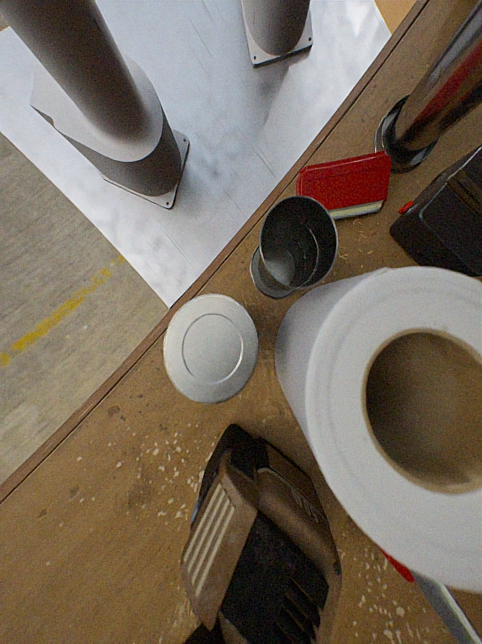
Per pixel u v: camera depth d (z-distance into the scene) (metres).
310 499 0.174
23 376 1.005
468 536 0.111
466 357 0.120
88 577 0.192
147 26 0.346
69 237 1.040
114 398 0.197
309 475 0.212
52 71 0.209
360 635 0.212
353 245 0.226
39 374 1.010
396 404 0.163
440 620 0.219
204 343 0.123
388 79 0.234
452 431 0.130
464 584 0.111
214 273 0.211
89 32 0.195
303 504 0.164
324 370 0.108
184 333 0.122
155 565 0.197
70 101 0.259
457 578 0.110
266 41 0.347
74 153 0.328
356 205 0.213
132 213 0.333
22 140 0.324
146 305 1.060
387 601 0.215
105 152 0.260
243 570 0.138
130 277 1.058
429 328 0.114
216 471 0.155
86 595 0.192
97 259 1.047
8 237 1.020
